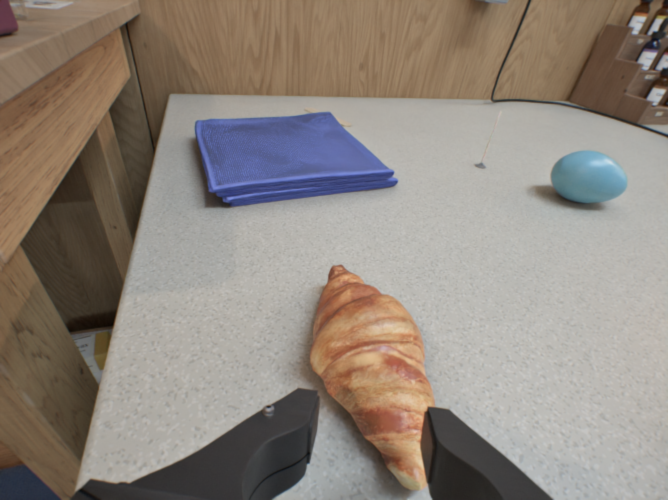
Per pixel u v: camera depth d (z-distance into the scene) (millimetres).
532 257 315
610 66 802
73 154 312
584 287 287
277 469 109
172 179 372
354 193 384
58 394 317
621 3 794
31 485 559
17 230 216
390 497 154
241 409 180
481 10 712
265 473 106
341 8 637
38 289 303
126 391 182
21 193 225
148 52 592
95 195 556
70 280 805
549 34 788
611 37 793
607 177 376
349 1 634
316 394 133
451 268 291
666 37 798
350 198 374
